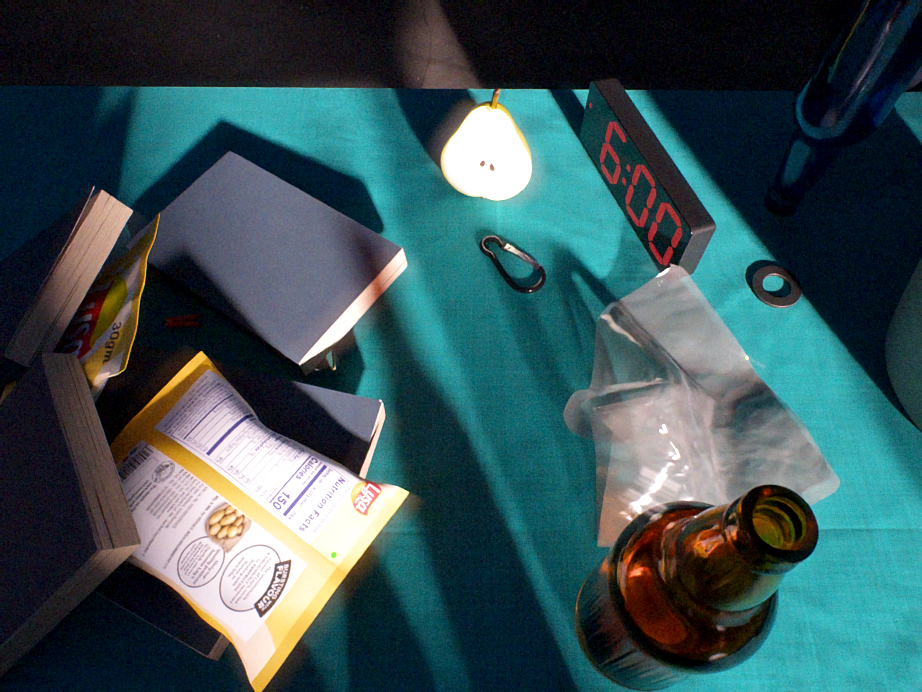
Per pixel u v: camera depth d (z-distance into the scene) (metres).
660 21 1.924
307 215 0.536
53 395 0.355
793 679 0.422
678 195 0.513
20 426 0.367
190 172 0.598
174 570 0.373
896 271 0.564
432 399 0.504
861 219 0.588
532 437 0.491
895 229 0.584
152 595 0.417
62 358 0.372
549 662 0.424
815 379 0.517
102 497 0.340
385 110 0.637
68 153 0.605
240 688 0.414
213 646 0.405
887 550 0.459
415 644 0.427
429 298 0.543
